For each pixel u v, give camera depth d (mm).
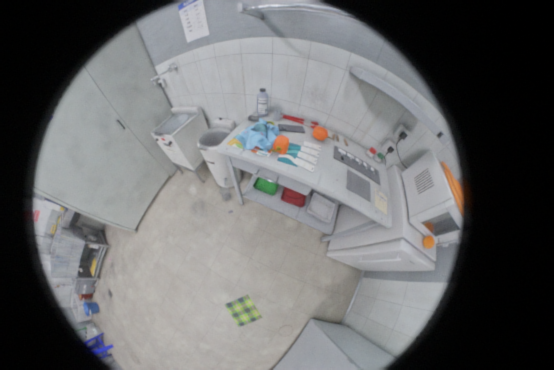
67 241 480
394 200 420
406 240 296
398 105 225
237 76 568
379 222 408
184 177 1537
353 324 590
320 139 558
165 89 797
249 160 565
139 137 876
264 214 1273
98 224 1205
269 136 556
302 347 549
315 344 477
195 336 781
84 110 263
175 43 342
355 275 924
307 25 158
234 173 803
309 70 377
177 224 1285
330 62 283
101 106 375
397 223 359
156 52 392
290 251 1111
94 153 509
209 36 310
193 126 938
